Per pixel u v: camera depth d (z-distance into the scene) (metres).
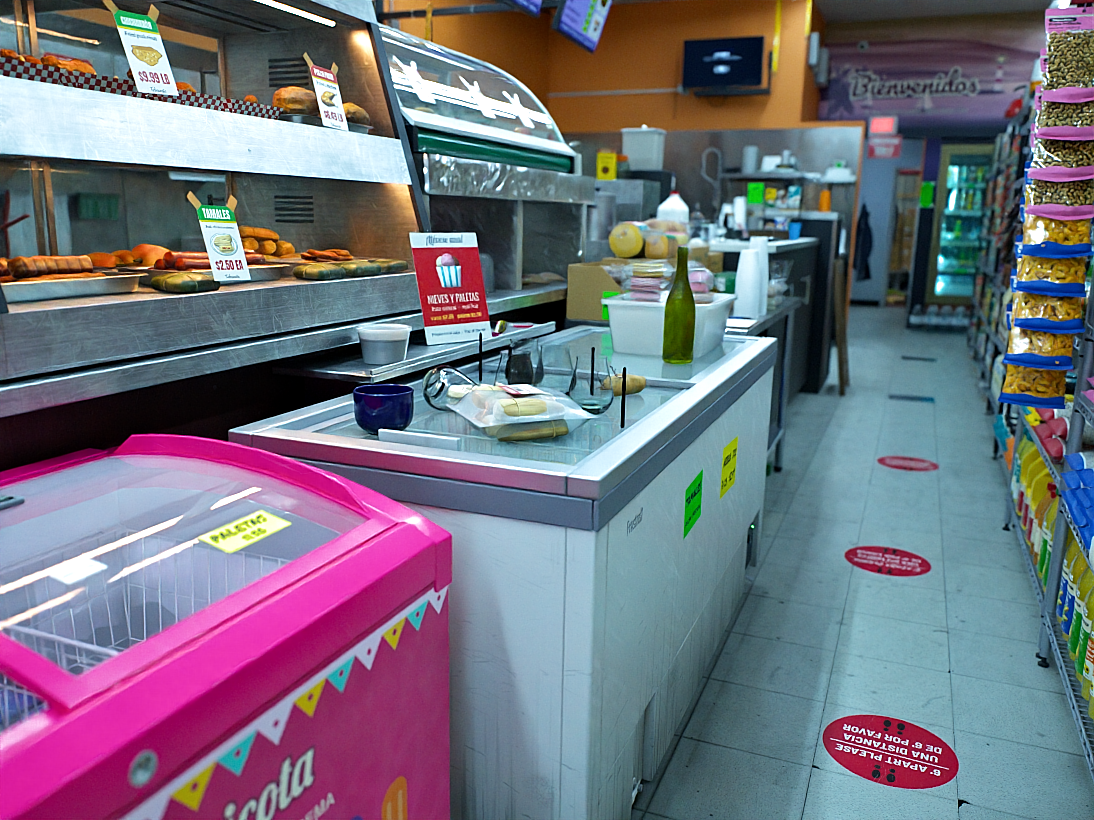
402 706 1.214
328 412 1.707
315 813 1.045
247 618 0.954
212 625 0.932
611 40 9.612
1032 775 2.025
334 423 1.678
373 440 1.473
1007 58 9.630
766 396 2.787
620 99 9.696
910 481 4.316
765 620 2.785
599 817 1.475
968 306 10.238
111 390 1.401
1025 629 2.756
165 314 1.516
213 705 0.860
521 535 1.355
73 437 1.474
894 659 2.551
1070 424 2.436
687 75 9.111
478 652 1.426
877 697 2.345
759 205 9.357
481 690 1.438
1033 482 3.003
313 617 1.002
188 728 0.831
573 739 1.389
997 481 4.343
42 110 1.356
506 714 1.428
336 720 1.067
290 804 0.997
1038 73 5.601
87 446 1.501
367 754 1.141
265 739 0.945
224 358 1.625
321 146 1.986
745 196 9.393
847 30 10.166
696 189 9.571
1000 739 2.164
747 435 2.515
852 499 4.018
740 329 2.980
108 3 1.512
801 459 4.678
